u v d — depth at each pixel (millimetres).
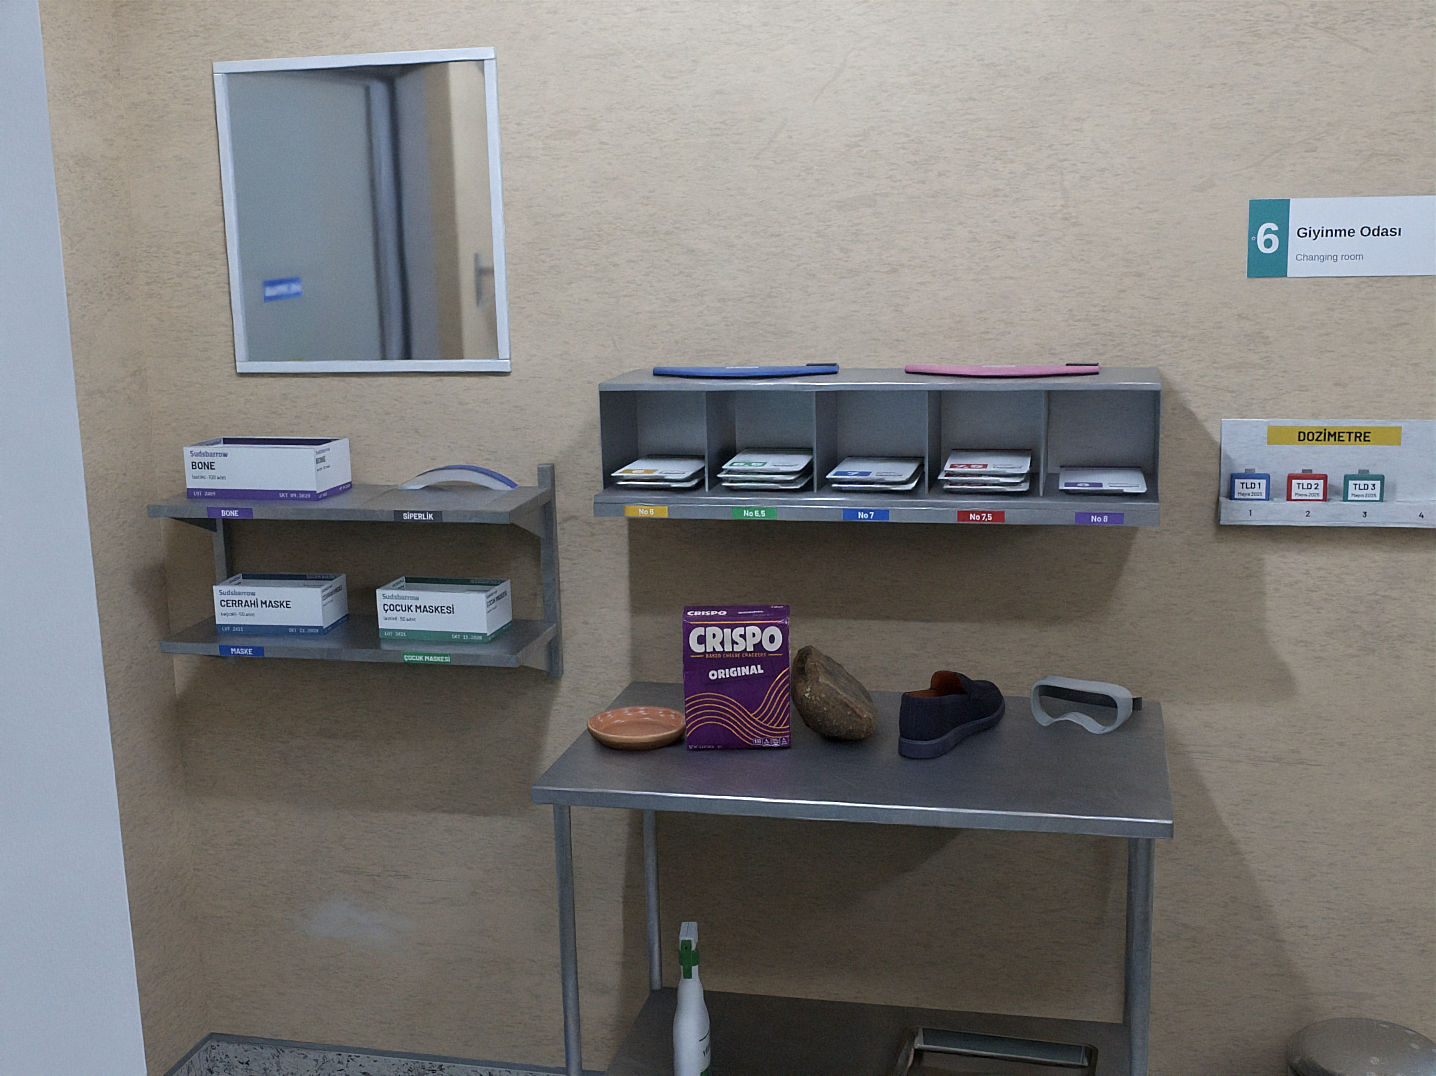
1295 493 2641
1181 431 2695
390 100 2879
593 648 3003
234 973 3318
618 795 2418
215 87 2939
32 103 194
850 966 3012
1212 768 2791
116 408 3004
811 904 3005
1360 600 2683
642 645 2980
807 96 2725
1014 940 2931
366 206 2927
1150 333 2675
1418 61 2507
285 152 2942
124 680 3045
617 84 2791
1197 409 2682
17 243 192
